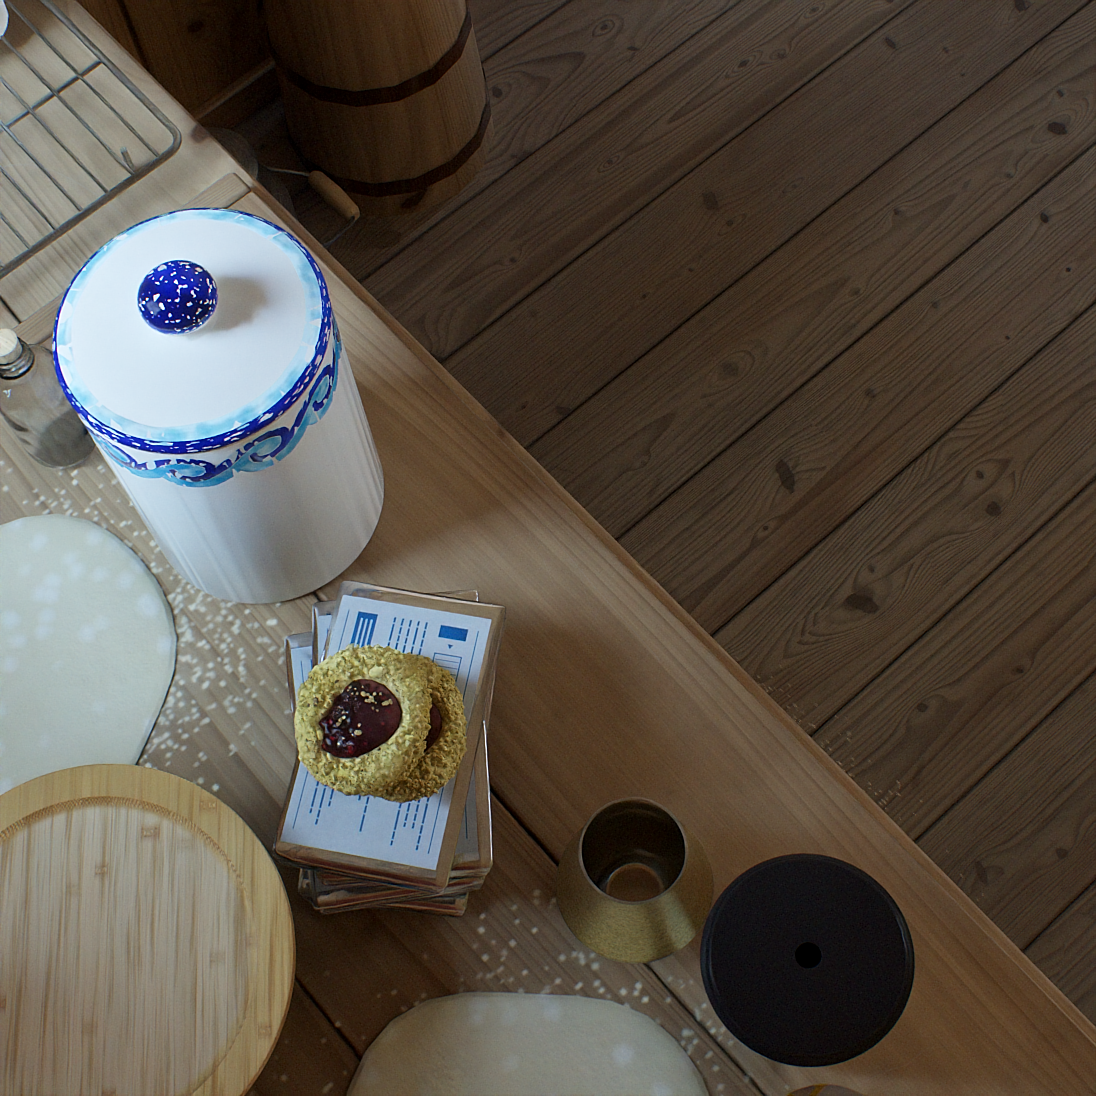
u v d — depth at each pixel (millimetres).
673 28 2074
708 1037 783
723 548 1796
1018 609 1748
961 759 1690
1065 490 1798
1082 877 1635
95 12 1790
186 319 722
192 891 751
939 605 1756
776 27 2065
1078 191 1946
